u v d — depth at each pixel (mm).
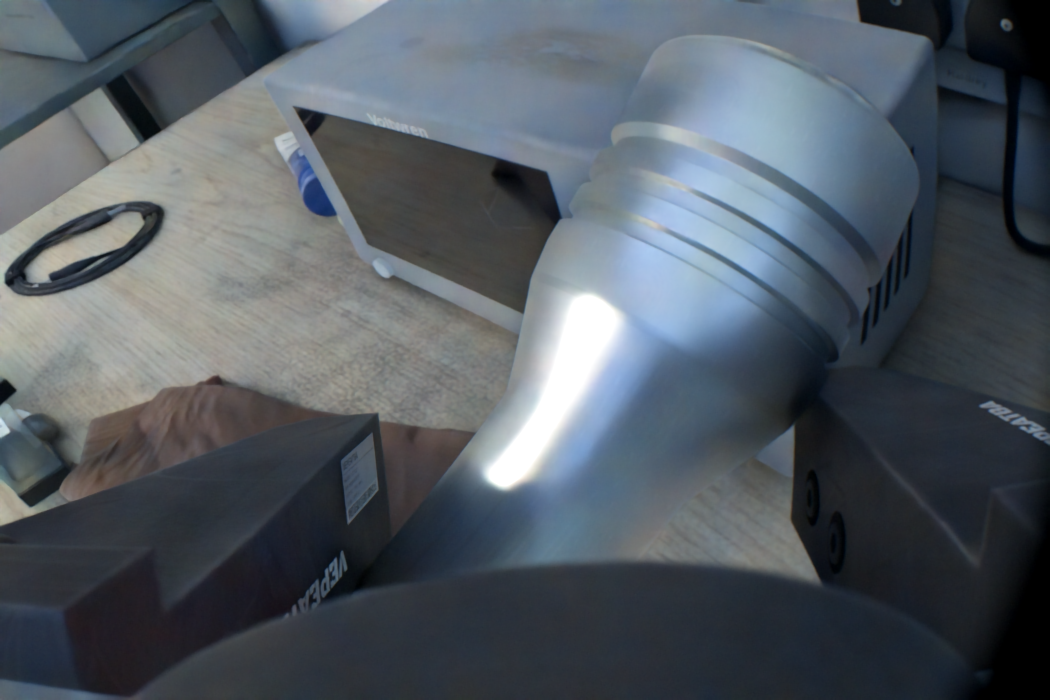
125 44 912
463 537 96
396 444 411
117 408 554
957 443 52
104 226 766
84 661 57
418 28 407
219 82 1198
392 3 449
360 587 108
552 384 92
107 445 526
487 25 373
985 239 264
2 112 928
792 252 72
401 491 386
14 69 1062
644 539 88
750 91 74
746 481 284
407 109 351
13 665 60
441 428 406
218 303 589
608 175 94
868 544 58
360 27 443
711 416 78
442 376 432
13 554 71
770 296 74
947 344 252
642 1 318
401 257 467
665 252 80
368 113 380
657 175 83
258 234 631
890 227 70
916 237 235
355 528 112
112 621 61
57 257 764
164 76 1363
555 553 88
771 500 270
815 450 81
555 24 342
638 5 318
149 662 64
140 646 64
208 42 1120
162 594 71
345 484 109
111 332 627
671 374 79
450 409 412
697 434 80
